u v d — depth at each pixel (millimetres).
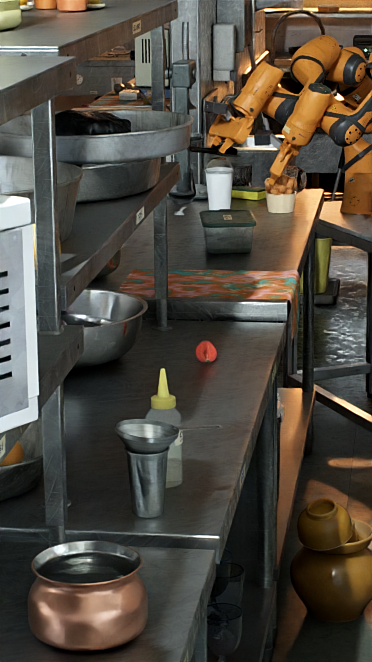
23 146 3150
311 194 5190
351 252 8652
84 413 3089
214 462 2808
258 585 3862
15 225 1758
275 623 4017
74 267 2580
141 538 2492
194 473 2755
